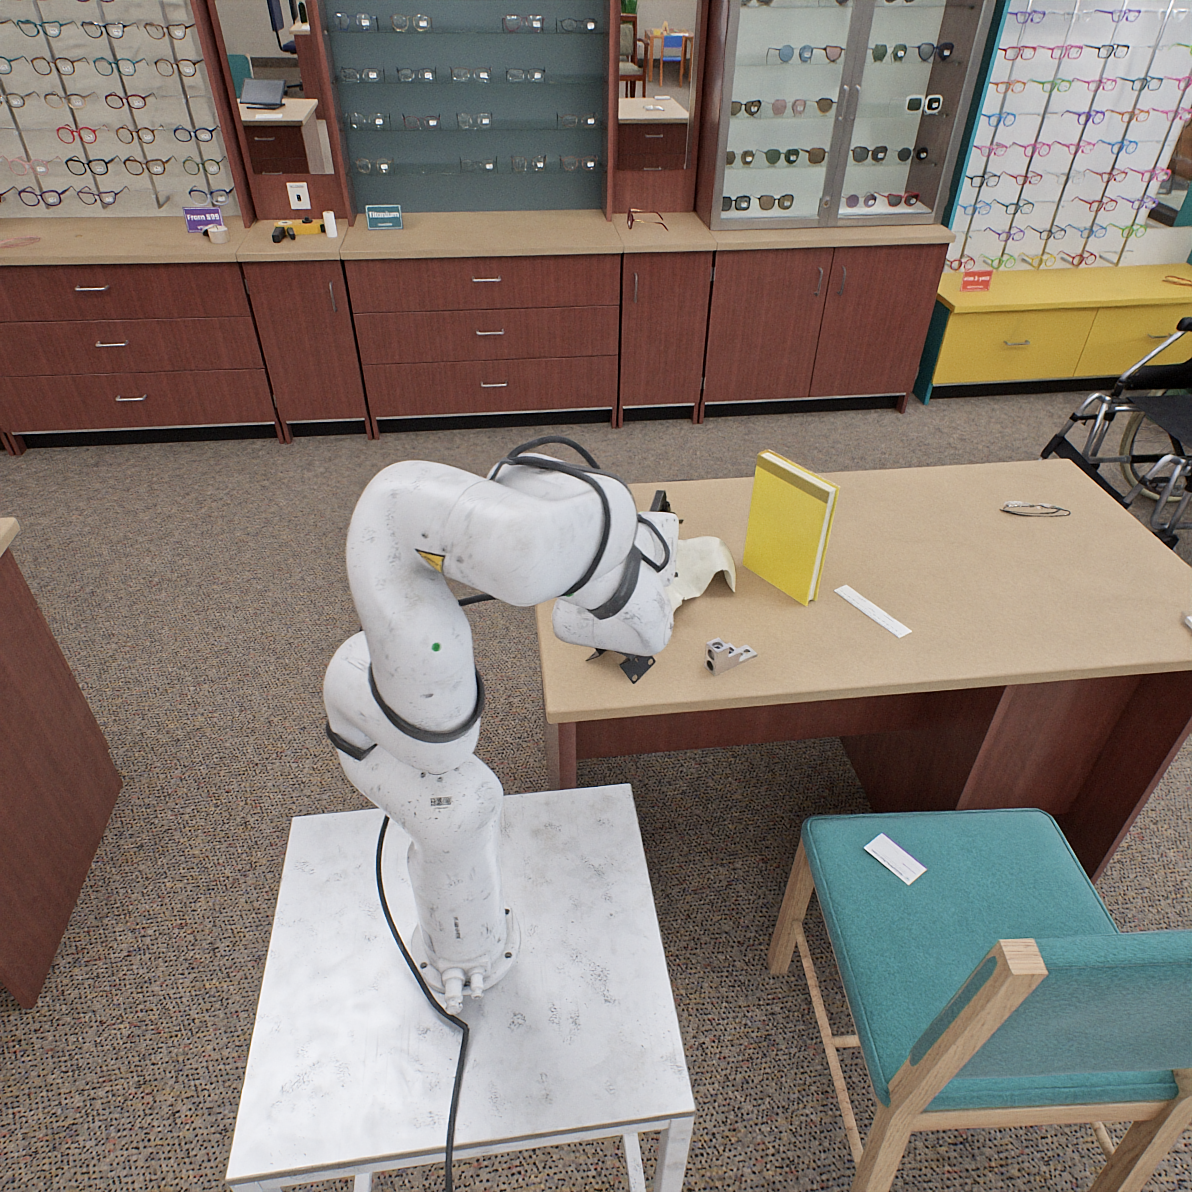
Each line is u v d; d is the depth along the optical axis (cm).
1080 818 196.9
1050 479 190.3
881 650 145.4
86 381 324.9
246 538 299.4
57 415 331.4
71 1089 160.7
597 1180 150.0
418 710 72.0
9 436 336.1
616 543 74.1
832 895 139.9
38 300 305.7
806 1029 170.5
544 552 64.3
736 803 213.1
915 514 178.6
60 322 311.0
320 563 288.6
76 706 195.6
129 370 324.4
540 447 353.1
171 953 181.2
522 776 218.8
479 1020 94.8
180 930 185.2
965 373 378.6
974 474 191.7
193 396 333.4
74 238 310.8
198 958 180.4
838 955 133.1
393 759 83.4
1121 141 351.3
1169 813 213.0
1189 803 215.5
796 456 350.0
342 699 78.4
